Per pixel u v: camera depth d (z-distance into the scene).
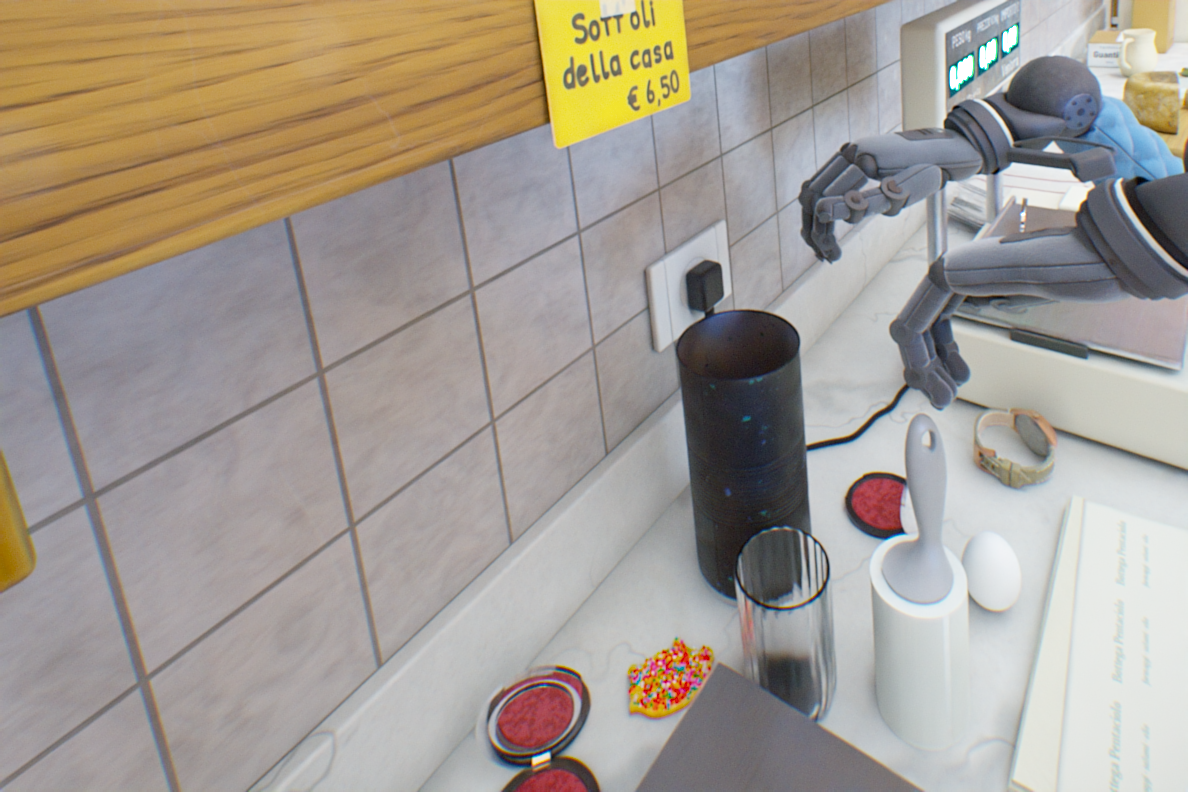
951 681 0.483
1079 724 0.486
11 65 0.138
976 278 0.428
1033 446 0.730
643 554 0.655
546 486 0.589
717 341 0.649
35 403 0.334
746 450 0.564
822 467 0.736
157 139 0.156
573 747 0.512
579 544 0.604
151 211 0.156
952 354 0.494
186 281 0.376
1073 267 0.390
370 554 0.469
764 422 0.562
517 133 0.234
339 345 0.442
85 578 0.354
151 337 0.367
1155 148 0.633
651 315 0.678
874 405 0.818
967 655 0.494
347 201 0.439
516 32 0.230
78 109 0.146
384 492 0.474
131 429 0.363
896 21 1.140
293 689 0.437
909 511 0.627
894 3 1.128
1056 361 0.734
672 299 0.693
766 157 0.839
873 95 1.084
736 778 0.430
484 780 0.499
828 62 0.954
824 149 0.961
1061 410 0.743
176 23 0.158
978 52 0.833
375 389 0.463
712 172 0.750
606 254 0.627
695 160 0.725
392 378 0.472
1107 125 0.609
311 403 0.432
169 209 0.159
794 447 0.585
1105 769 0.462
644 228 0.666
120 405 0.359
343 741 0.450
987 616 0.577
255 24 0.170
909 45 0.746
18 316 0.327
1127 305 0.776
